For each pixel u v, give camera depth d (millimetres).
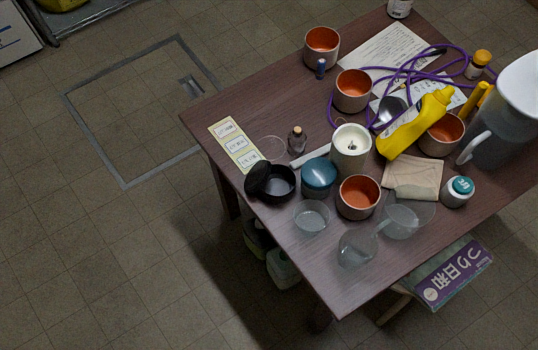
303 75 1207
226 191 1531
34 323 1646
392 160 1059
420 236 1038
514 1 2209
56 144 1921
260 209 1064
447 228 1045
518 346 1610
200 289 1689
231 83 2034
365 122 1152
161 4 2210
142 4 2210
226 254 1739
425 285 1210
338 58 1227
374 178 1093
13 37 1954
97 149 1909
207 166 1880
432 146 1069
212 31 2146
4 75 2056
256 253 1617
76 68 2069
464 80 1199
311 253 1024
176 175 1865
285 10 2192
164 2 2214
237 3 2210
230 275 1709
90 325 1642
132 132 1942
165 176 1863
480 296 1676
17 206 1816
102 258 1735
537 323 1639
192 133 1144
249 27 2154
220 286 1693
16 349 1612
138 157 1897
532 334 1625
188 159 1892
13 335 1630
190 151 1904
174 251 1744
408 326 1637
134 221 1791
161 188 1843
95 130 1946
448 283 1212
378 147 1056
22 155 1902
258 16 2179
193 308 1664
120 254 1741
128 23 2166
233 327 1638
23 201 1824
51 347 1614
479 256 1239
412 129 1011
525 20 2164
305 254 1023
